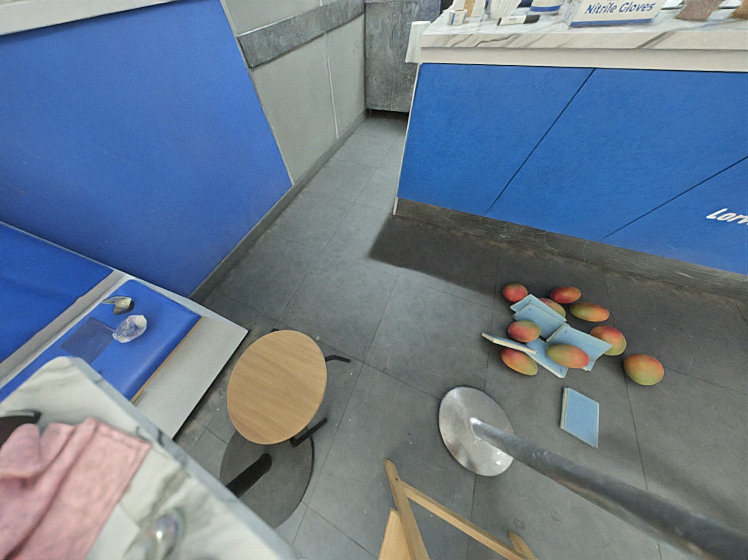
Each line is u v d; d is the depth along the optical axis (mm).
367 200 1602
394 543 499
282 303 1172
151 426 289
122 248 802
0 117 504
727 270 908
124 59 647
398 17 1628
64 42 547
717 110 586
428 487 733
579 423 781
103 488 243
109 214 737
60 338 652
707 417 779
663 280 1071
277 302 1177
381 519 700
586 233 1030
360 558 658
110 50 617
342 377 944
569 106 698
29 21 492
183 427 884
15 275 559
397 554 490
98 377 332
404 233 1390
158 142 791
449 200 1201
